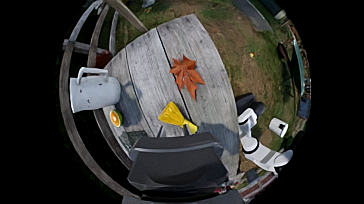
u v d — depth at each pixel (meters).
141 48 0.240
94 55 0.558
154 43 0.232
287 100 0.646
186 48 0.220
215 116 0.224
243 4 0.635
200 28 0.208
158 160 0.051
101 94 0.168
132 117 0.265
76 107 0.074
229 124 0.219
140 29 0.816
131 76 0.252
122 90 0.263
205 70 0.219
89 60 0.479
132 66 0.249
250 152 0.279
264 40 0.703
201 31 0.209
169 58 0.229
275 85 0.742
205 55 0.215
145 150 0.061
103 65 0.440
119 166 0.794
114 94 0.228
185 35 0.217
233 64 0.861
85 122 0.510
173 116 0.206
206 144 0.068
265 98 0.796
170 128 0.246
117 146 0.574
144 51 0.239
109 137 0.539
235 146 0.220
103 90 0.177
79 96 0.087
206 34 0.208
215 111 0.223
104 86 0.183
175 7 0.881
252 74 0.826
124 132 0.225
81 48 0.314
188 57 0.222
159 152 0.062
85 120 0.509
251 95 0.704
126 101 0.263
